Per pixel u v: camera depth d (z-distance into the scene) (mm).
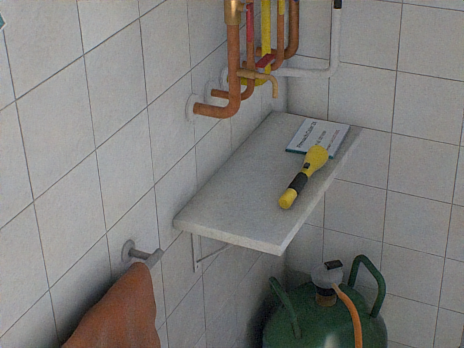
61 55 1113
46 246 1173
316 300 1959
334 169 1650
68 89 1143
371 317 1958
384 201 1966
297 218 1510
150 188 1419
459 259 1953
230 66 1409
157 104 1382
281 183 1611
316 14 1809
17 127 1060
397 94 1817
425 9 1698
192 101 1482
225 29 1560
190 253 1626
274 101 1871
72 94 1154
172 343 1635
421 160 1870
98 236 1296
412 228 1968
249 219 1512
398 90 1812
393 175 1921
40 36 1064
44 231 1161
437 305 2045
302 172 1587
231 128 1682
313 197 1566
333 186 2009
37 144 1105
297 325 1876
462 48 1703
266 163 1676
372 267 1956
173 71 1408
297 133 1762
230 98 1442
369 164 1935
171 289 1580
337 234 2074
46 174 1137
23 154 1082
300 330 1891
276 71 1740
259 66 1386
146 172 1395
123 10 1228
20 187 1091
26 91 1061
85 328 1209
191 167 1549
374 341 1931
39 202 1137
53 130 1131
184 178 1532
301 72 1716
